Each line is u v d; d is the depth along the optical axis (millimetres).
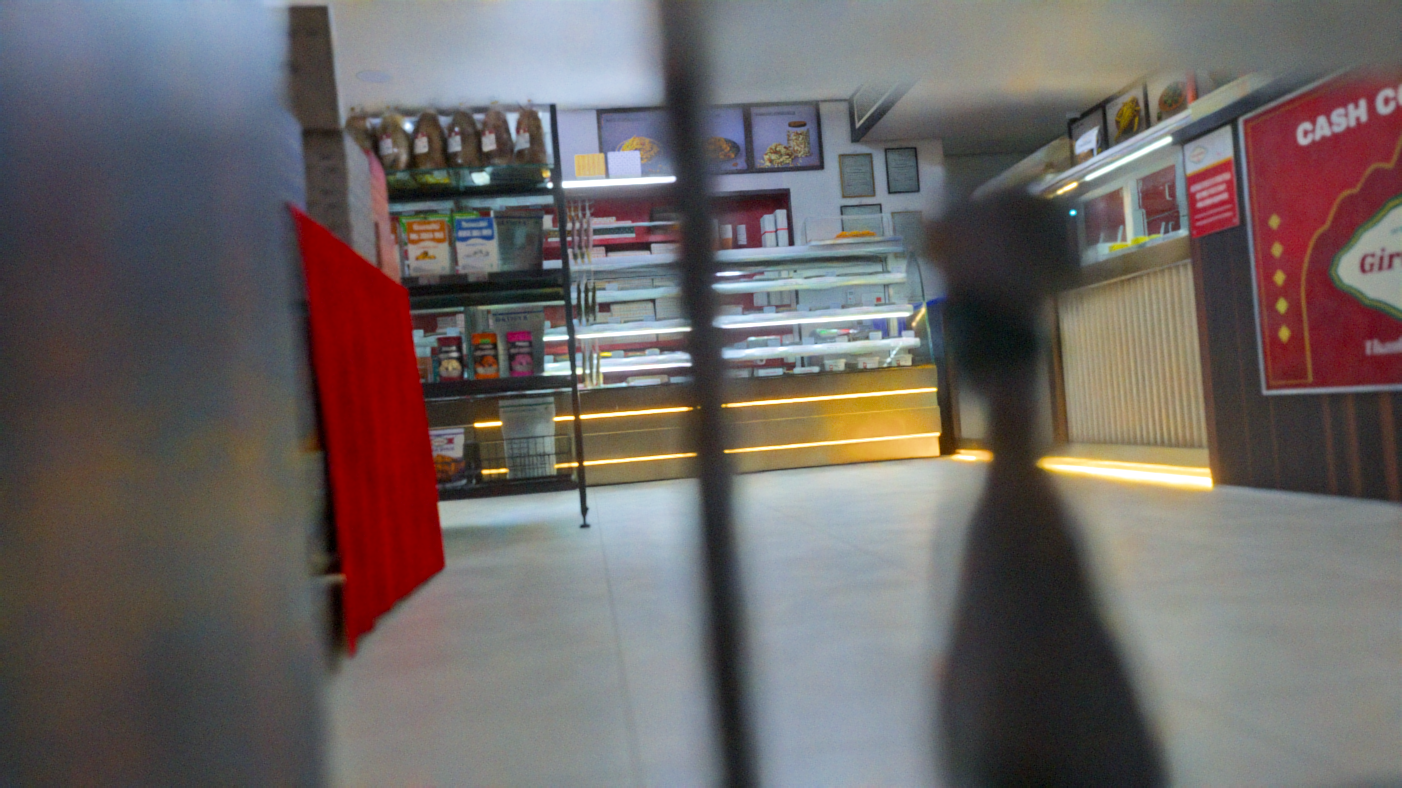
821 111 7404
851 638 1467
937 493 3485
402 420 2234
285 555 445
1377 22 355
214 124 396
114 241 301
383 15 5312
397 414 2190
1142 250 3479
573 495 4740
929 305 5623
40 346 255
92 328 283
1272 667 1165
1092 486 3315
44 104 266
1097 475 3684
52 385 259
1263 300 2708
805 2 297
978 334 295
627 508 3843
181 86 364
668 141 370
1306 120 2502
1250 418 2804
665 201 373
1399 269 2255
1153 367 3525
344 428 1655
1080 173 4228
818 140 7370
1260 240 2702
